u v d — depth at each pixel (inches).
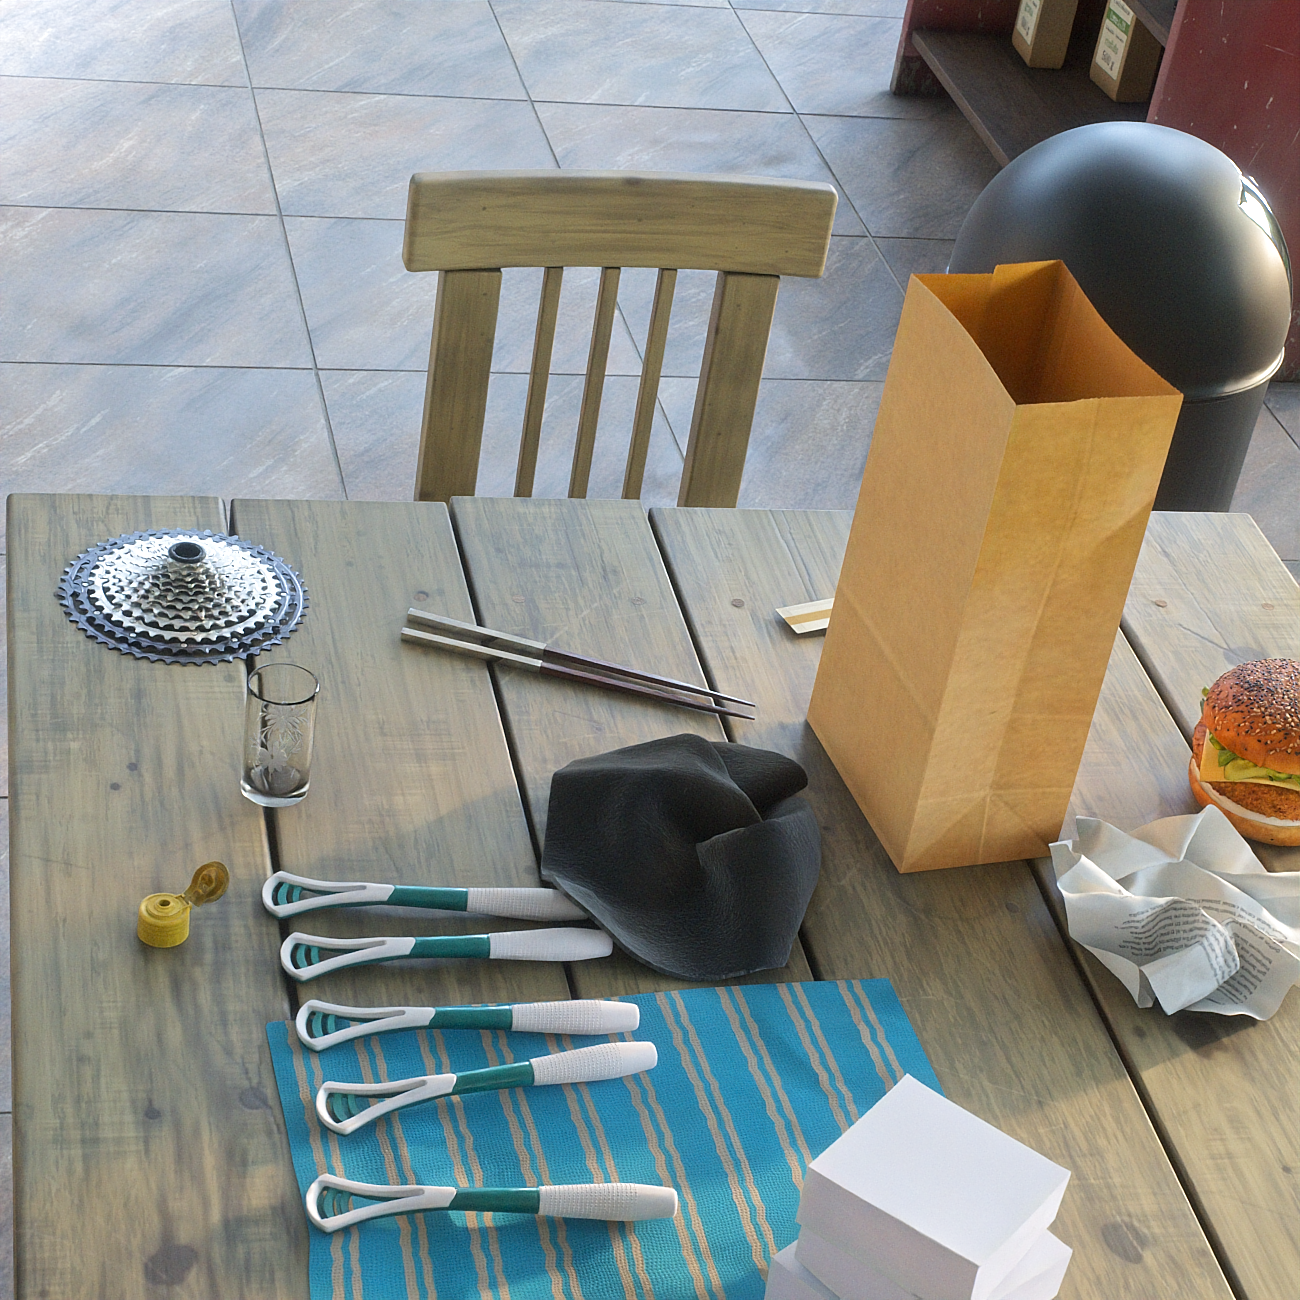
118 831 59.90
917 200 168.17
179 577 66.64
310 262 149.63
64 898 57.82
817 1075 56.59
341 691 65.39
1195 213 102.66
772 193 85.60
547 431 138.03
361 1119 53.19
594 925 59.59
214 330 141.73
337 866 59.97
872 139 175.05
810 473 138.35
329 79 170.53
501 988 57.44
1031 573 58.54
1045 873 63.46
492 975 57.74
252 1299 49.53
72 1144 52.03
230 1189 51.66
